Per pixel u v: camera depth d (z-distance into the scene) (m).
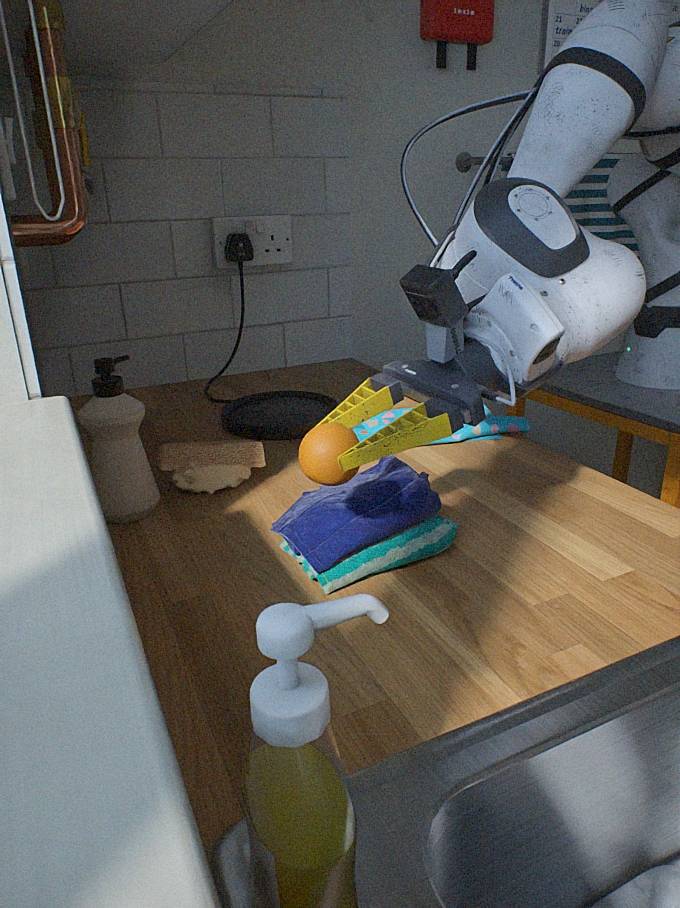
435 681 0.468
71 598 0.241
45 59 0.623
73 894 0.139
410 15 1.212
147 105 1.065
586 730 0.423
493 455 0.860
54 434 0.410
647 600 0.553
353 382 1.204
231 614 0.549
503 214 0.560
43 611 0.234
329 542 0.578
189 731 0.430
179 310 1.193
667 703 0.454
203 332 1.225
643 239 1.100
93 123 1.041
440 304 0.499
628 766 0.454
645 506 0.713
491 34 1.248
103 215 1.089
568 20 1.345
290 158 1.192
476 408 0.497
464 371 0.532
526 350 0.512
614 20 0.666
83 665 0.207
